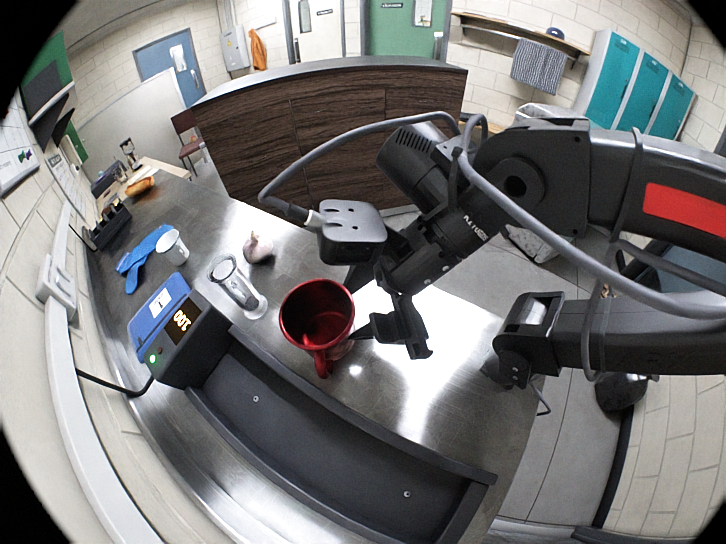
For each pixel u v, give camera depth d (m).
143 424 0.173
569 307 0.174
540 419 0.956
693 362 0.061
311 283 0.281
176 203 0.518
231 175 1.085
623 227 0.082
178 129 1.714
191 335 0.221
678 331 0.073
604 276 0.064
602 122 1.135
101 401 0.136
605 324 0.131
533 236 1.436
